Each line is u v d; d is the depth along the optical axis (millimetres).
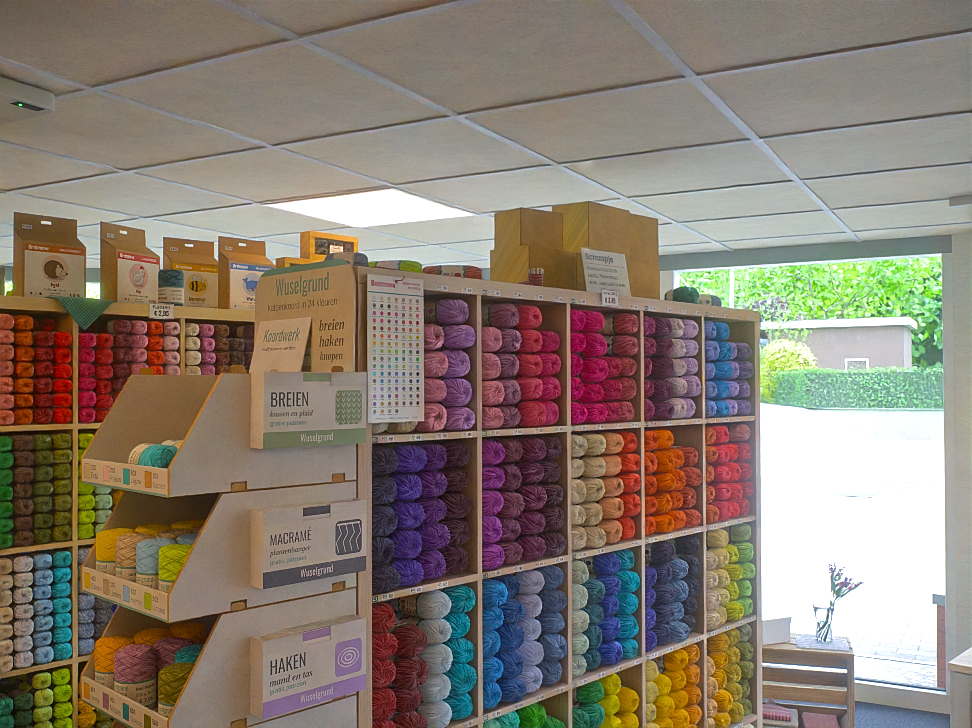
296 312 2182
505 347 2406
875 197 3522
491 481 2324
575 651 2564
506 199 3549
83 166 2981
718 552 3147
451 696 2267
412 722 2129
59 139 2652
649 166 3017
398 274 2128
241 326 3268
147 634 2027
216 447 1790
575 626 2569
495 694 2344
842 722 4202
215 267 3447
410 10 1744
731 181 3242
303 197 3469
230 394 1814
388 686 2171
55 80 2139
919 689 4457
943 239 4413
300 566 1870
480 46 1941
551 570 2516
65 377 2786
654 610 2892
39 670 2768
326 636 1915
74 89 2205
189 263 3379
